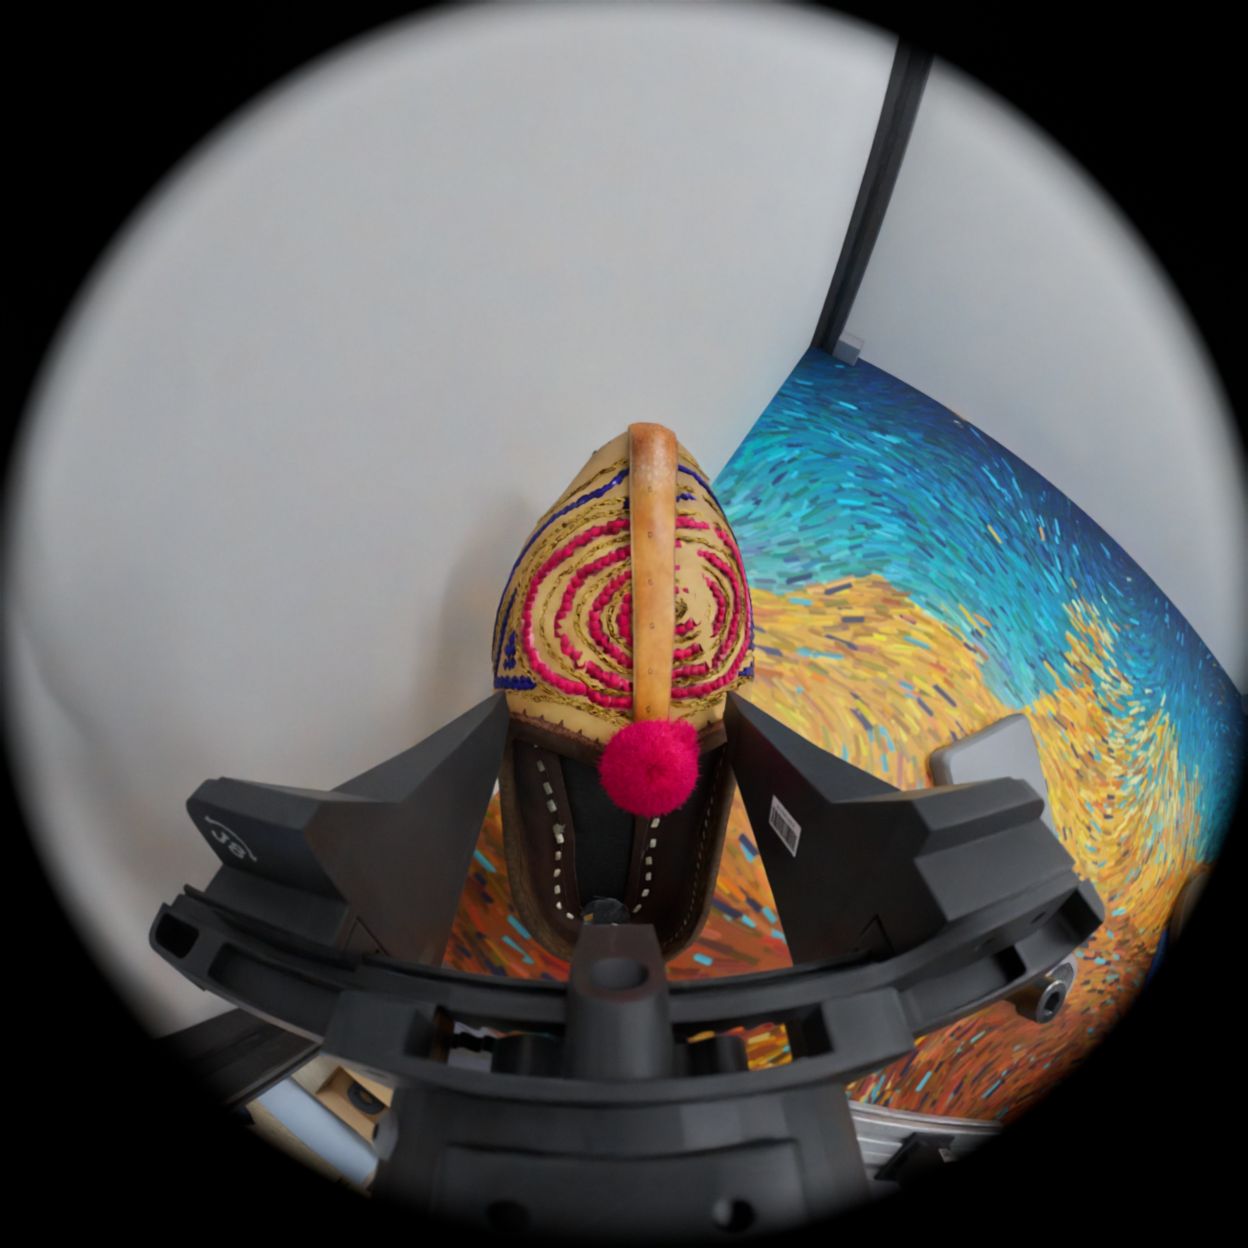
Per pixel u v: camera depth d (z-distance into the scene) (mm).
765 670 405
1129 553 462
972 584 439
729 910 324
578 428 177
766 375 439
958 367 493
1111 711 367
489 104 52
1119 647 401
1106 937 249
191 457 53
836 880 64
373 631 129
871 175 317
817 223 289
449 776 85
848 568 446
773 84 107
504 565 186
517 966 304
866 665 405
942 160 261
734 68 86
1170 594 424
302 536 88
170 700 66
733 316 254
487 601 189
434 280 79
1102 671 389
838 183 270
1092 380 343
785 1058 260
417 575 137
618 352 168
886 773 364
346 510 97
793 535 461
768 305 305
